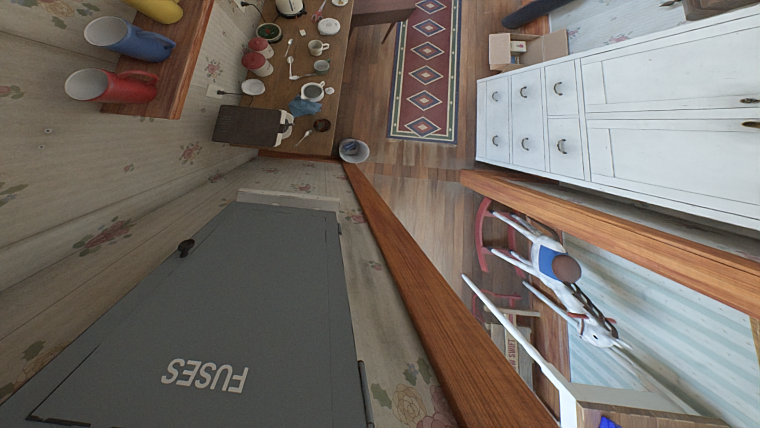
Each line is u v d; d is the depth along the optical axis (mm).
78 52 347
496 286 1483
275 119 667
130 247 418
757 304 514
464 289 1482
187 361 177
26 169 307
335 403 160
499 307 1332
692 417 777
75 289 315
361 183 979
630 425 763
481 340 280
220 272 279
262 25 1010
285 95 1005
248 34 1006
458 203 1594
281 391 163
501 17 1900
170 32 422
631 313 1031
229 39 834
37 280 325
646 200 783
